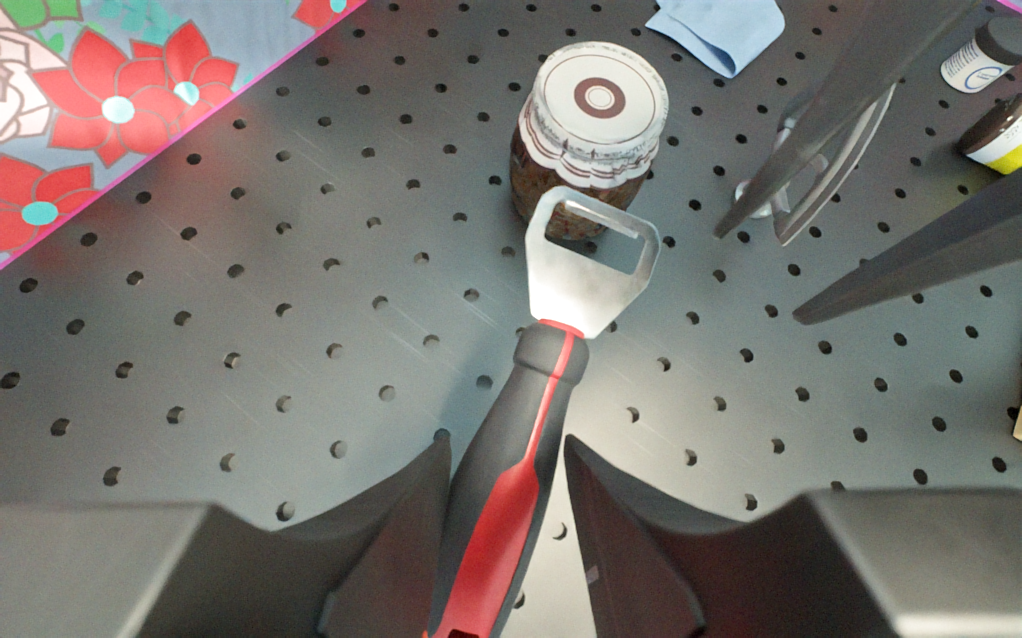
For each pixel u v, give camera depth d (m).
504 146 0.391
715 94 0.435
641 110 0.260
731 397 0.334
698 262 0.370
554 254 0.152
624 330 0.344
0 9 0.239
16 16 0.245
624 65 0.271
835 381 0.346
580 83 0.263
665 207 0.385
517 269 0.352
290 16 0.378
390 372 0.316
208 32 0.332
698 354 0.343
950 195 0.420
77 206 0.331
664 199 0.388
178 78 0.334
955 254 0.073
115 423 0.289
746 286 0.367
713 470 0.315
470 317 0.336
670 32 0.448
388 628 0.077
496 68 0.420
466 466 0.136
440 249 0.352
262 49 0.375
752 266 0.374
